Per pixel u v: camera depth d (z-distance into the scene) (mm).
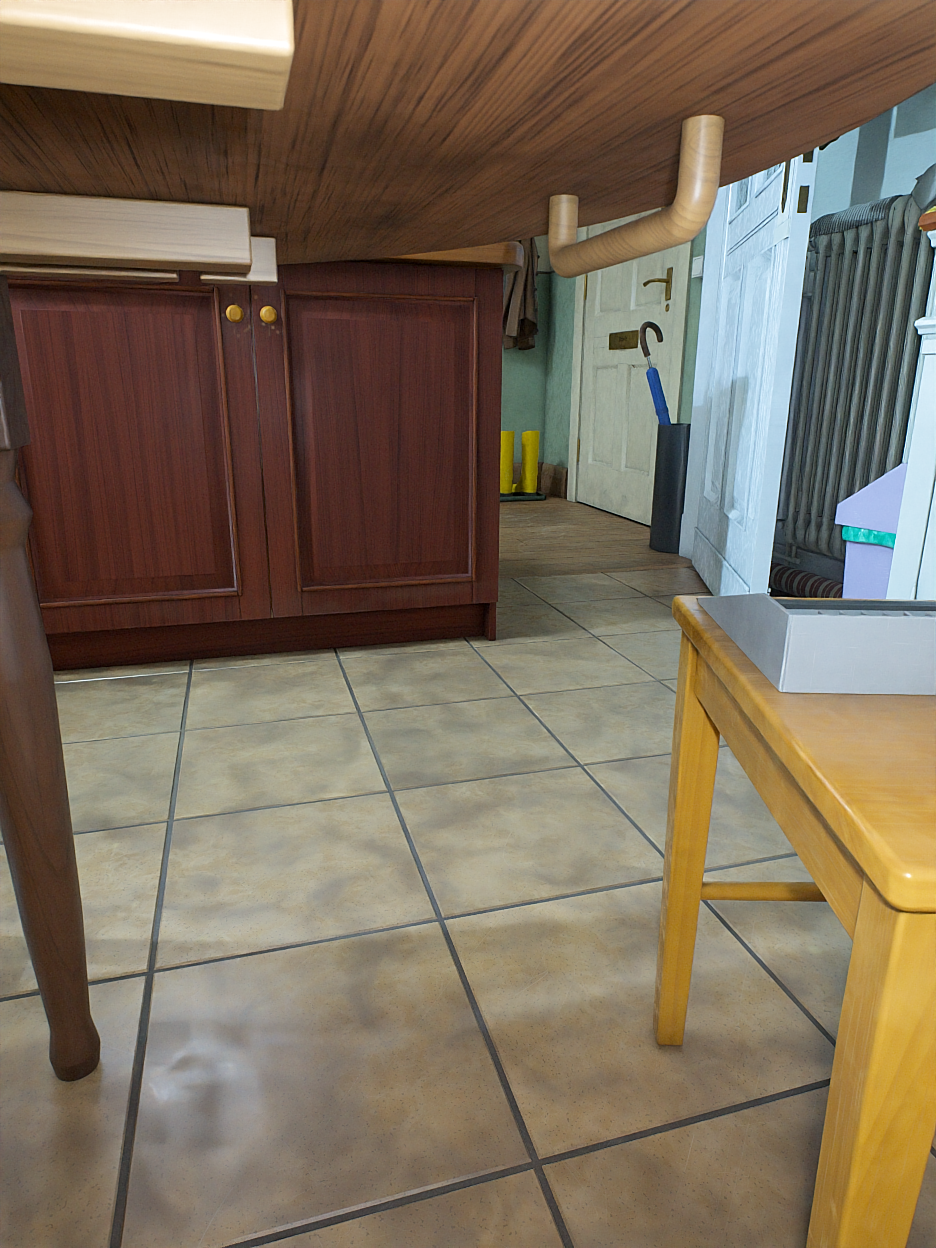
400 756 1390
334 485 1780
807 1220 623
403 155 358
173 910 981
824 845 405
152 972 881
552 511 4076
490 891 1023
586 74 263
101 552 1681
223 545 1752
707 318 2740
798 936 944
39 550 1652
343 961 897
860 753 395
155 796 1249
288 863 1079
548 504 4312
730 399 2301
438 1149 678
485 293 1756
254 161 370
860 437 2137
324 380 1712
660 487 3053
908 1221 362
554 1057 772
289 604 1824
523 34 233
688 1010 831
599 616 2239
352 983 864
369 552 1845
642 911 987
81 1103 719
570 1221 620
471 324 1771
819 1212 390
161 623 1755
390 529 1844
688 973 759
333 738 1458
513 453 4371
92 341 1569
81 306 1549
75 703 1606
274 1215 623
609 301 3865
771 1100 730
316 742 1441
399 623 1982
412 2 214
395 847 1118
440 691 1685
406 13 220
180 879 1042
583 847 1122
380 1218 622
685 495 2958
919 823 332
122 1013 821
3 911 977
